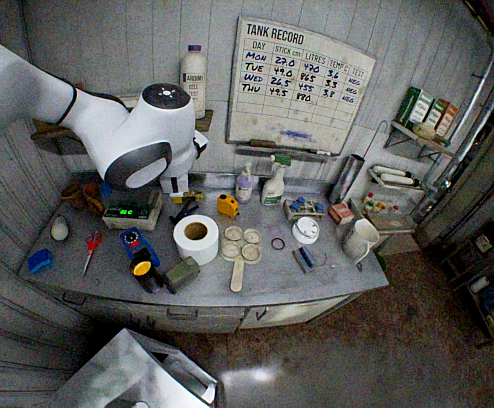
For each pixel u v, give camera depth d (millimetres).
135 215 648
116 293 492
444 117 600
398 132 777
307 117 712
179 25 441
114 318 800
